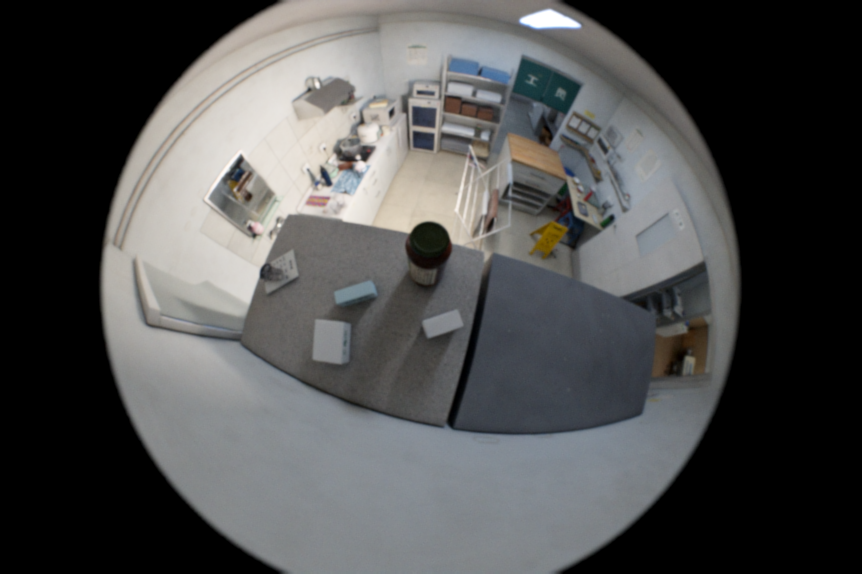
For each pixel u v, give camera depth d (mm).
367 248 496
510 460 244
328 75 1047
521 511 102
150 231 271
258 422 172
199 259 739
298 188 1578
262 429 163
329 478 135
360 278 475
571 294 467
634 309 452
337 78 1068
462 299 463
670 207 625
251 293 1342
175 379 102
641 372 383
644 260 1081
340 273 478
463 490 161
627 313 449
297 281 472
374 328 444
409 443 284
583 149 1965
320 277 475
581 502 76
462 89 1745
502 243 2501
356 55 1115
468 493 154
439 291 468
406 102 2374
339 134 1798
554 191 2010
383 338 438
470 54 1288
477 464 234
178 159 294
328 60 879
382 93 2149
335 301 459
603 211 1792
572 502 85
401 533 76
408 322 448
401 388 408
